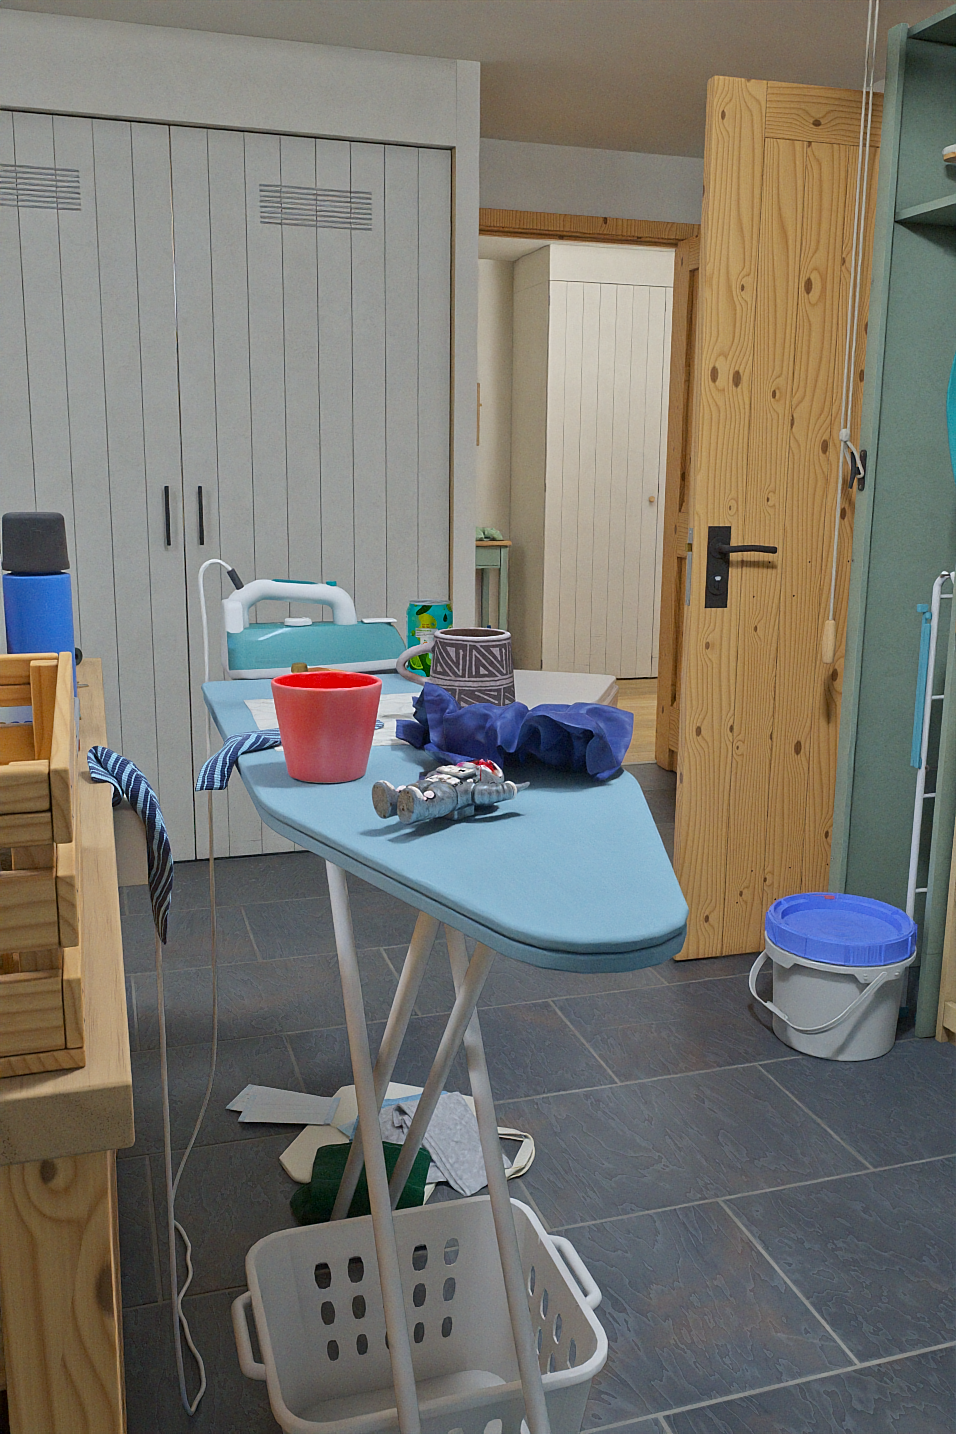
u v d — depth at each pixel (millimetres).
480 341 6989
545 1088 2421
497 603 7321
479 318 6962
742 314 2751
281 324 3519
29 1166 664
